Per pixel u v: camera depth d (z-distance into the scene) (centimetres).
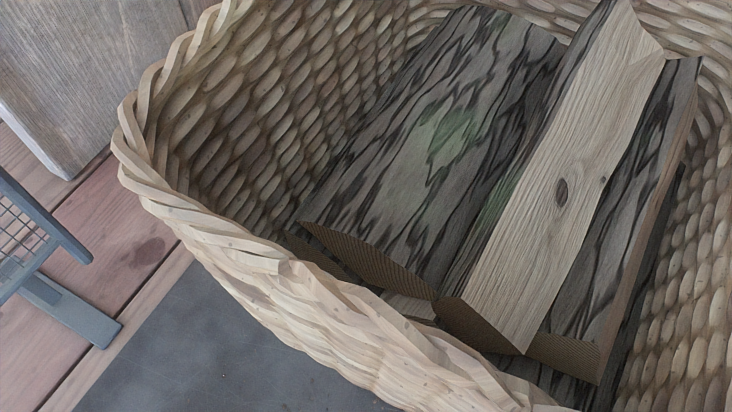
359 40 45.1
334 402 42.5
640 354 38.4
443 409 29.1
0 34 38.5
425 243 35.9
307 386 43.0
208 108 30.8
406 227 36.0
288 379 43.2
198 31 27.1
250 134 36.1
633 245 33.5
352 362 31.7
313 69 40.1
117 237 49.0
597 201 36.3
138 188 22.7
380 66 52.3
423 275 35.1
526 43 44.4
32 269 40.7
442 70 43.2
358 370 33.2
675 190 46.1
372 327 16.3
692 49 46.2
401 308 38.6
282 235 47.2
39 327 44.9
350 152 40.8
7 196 35.9
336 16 39.6
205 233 21.9
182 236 27.1
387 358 26.2
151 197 22.5
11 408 41.9
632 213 34.8
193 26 56.6
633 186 36.3
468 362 15.9
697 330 33.2
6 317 45.2
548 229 33.7
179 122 29.2
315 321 27.0
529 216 32.4
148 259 48.1
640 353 38.4
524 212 32.1
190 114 29.6
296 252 43.1
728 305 31.0
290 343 41.9
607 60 36.3
